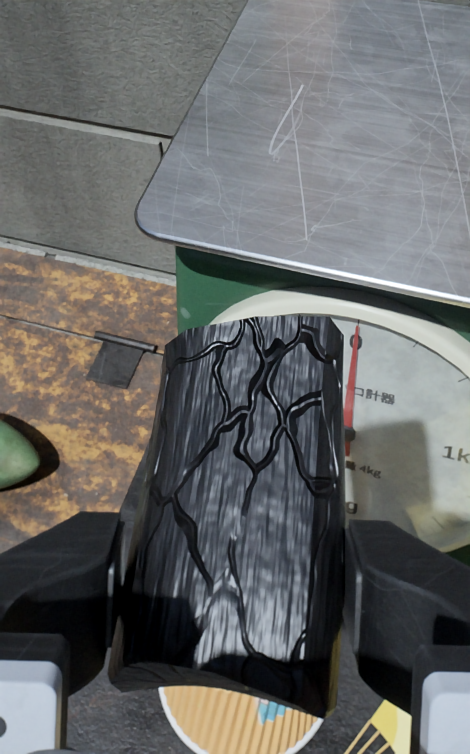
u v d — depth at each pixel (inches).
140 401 31.02
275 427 6.98
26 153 33.44
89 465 29.38
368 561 6.41
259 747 16.26
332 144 15.56
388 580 6.18
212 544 6.54
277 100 16.49
